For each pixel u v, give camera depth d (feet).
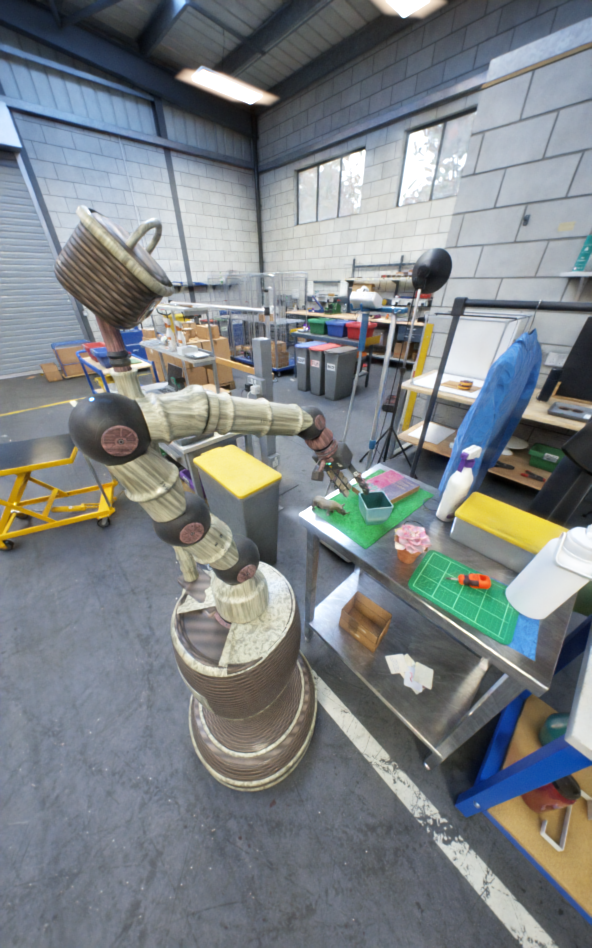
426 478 9.020
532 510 3.243
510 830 2.804
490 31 12.816
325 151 19.739
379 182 18.140
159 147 19.640
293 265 25.279
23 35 14.580
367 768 3.686
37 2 14.217
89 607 5.564
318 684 4.457
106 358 8.897
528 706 3.612
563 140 6.262
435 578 2.564
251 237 26.191
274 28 15.444
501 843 3.184
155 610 5.496
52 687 4.467
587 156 6.119
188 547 1.957
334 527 3.124
